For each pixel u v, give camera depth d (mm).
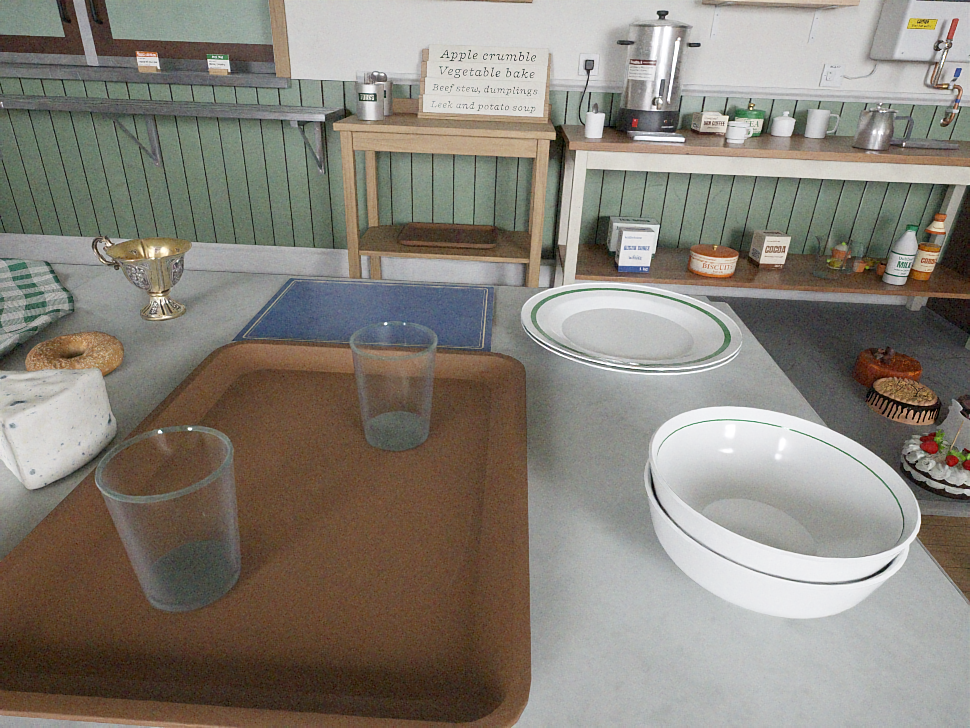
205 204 3026
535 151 2394
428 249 2656
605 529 466
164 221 3075
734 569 354
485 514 469
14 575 385
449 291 890
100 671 345
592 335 752
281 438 551
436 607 392
